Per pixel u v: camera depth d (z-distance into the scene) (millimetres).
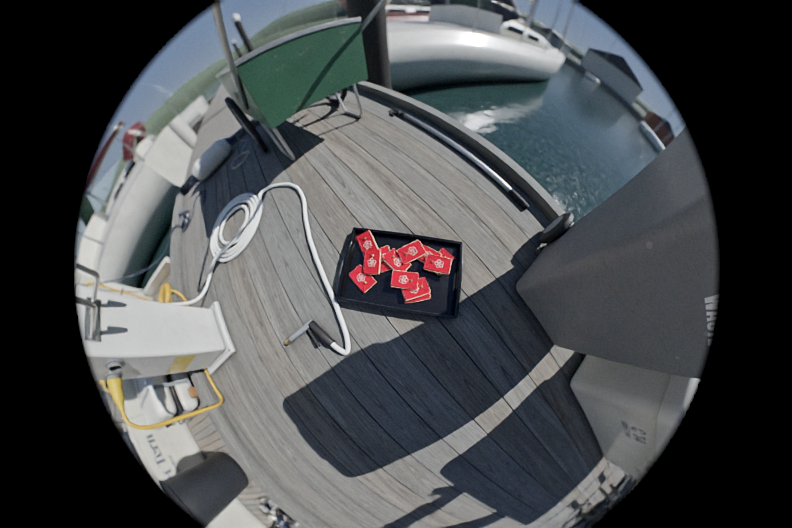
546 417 465
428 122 920
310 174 822
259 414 506
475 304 623
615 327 226
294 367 574
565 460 356
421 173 790
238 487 271
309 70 436
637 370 208
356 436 497
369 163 820
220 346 530
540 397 499
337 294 610
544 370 531
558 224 530
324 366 577
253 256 706
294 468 430
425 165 805
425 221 718
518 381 531
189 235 785
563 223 508
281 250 707
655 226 94
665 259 82
